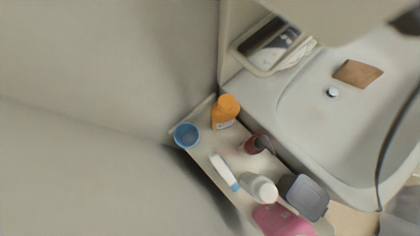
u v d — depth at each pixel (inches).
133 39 6.47
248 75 17.32
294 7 5.59
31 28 4.15
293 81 20.30
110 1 4.95
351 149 19.77
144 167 9.44
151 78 9.07
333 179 13.95
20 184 3.34
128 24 5.88
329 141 20.72
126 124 10.73
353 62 21.43
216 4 8.42
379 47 23.91
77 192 4.33
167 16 6.82
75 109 6.95
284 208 13.75
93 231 3.86
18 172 3.48
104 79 6.88
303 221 10.97
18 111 4.79
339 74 22.97
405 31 4.44
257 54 11.01
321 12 5.08
